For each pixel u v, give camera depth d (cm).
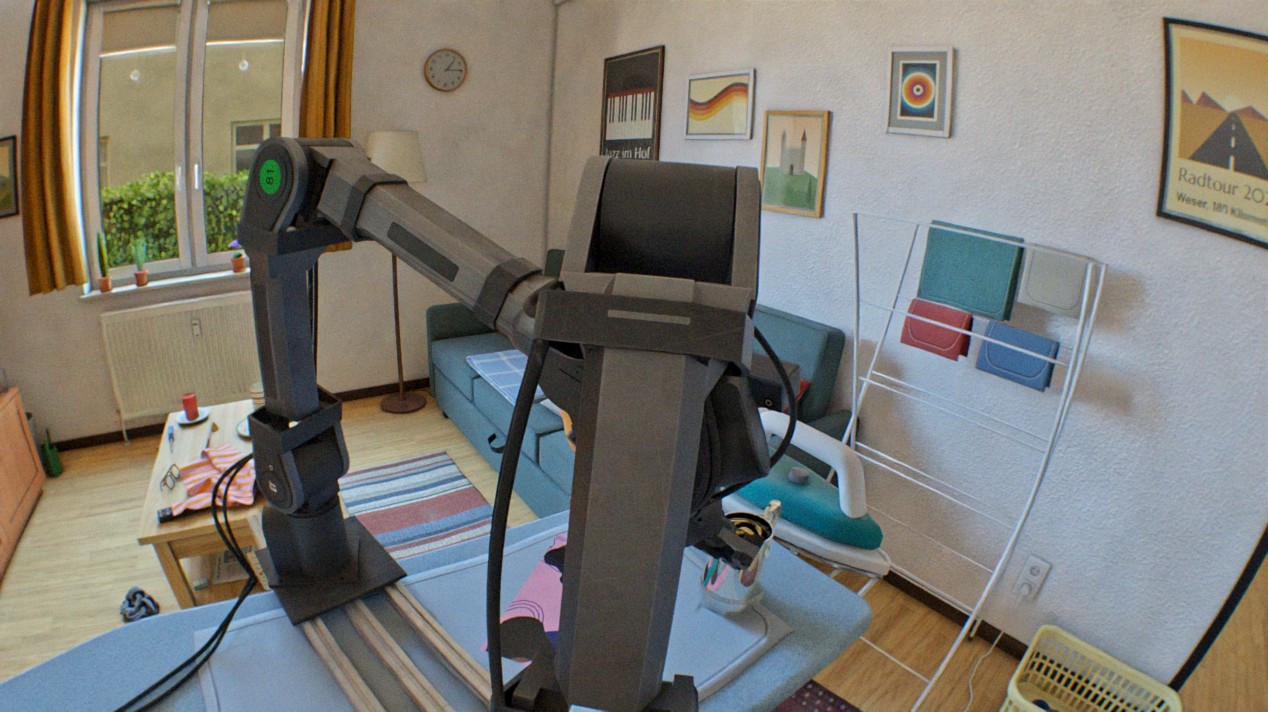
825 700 128.6
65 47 143.7
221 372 250.0
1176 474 91.2
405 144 251.1
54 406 199.0
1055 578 123.4
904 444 169.3
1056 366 121.9
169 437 153.9
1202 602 80.4
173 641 39.7
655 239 23.9
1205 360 82.9
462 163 305.0
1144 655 94.2
